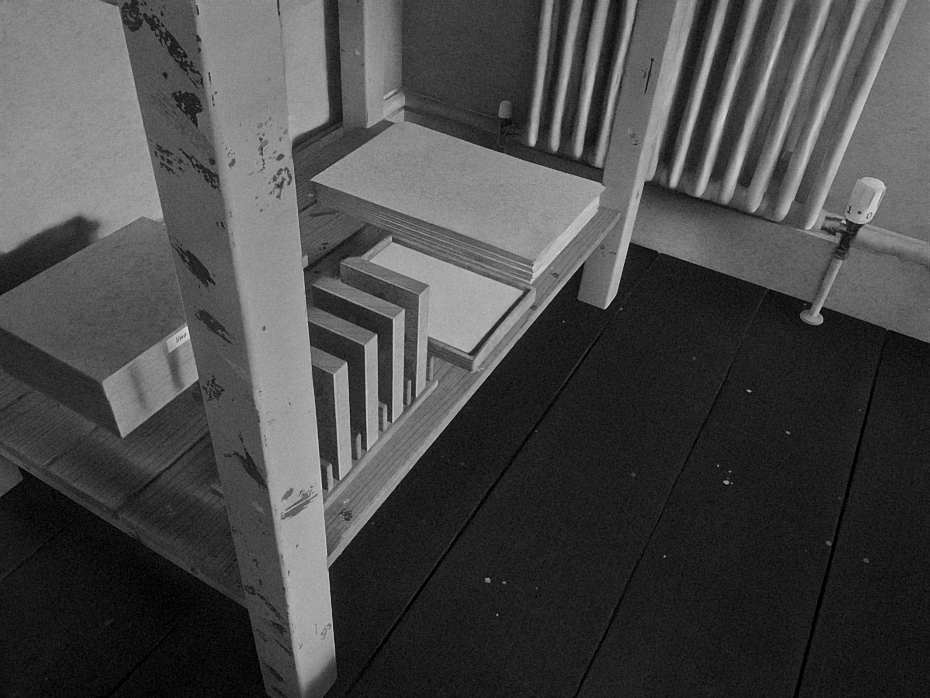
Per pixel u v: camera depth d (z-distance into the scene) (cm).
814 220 128.3
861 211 124.1
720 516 105.8
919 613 96.3
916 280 132.7
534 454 112.2
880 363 132.5
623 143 119.8
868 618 95.4
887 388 127.7
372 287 82.8
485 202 117.2
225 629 89.4
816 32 112.8
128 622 89.4
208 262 45.4
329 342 75.8
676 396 123.2
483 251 110.5
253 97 40.2
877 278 135.9
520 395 121.2
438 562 98.1
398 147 129.0
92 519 99.6
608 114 135.6
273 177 43.9
